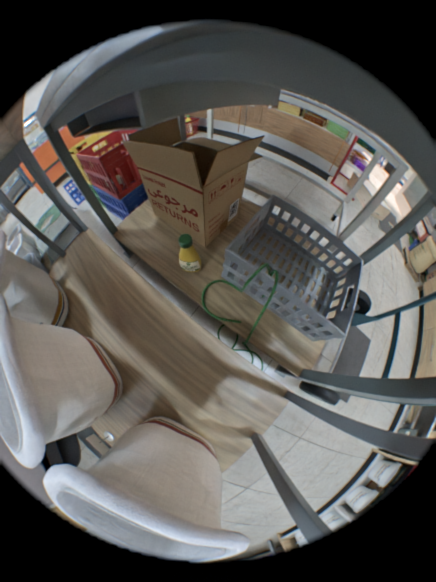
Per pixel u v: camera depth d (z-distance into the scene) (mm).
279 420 549
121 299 474
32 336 173
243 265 410
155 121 127
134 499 56
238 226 635
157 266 576
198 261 506
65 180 1235
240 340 676
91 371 276
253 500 354
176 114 136
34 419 71
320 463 416
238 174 419
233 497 377
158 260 584
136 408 368
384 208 833
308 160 1038
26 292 259
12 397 63
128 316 457
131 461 142
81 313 457
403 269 815
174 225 622
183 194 413
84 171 620
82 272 508
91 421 238
